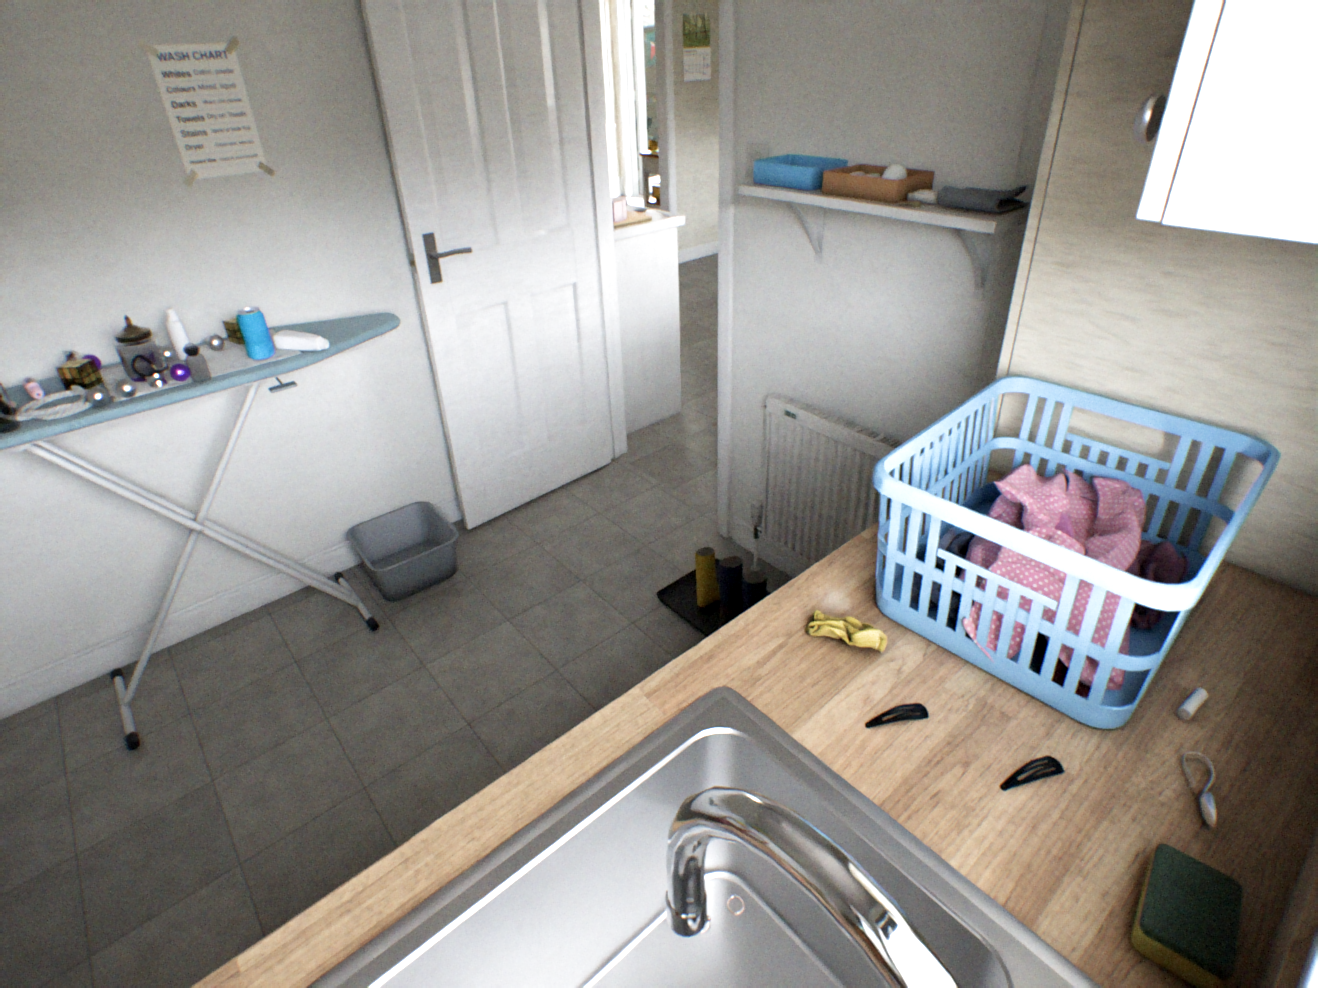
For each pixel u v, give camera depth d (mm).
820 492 2196
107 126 1836
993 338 1704
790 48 1866
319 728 2049
